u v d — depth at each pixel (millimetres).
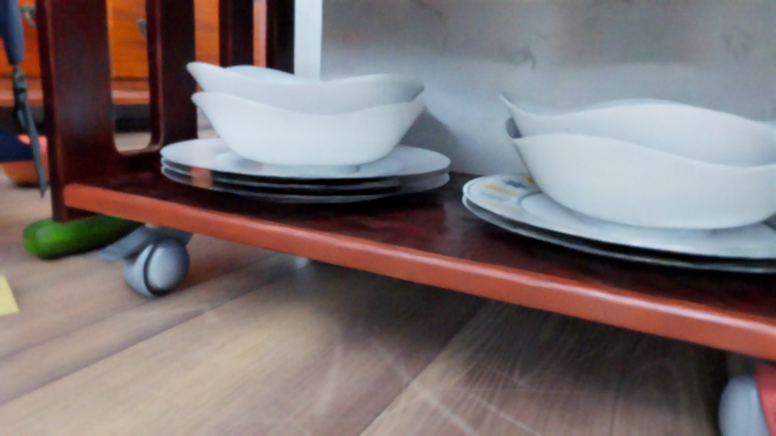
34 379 361
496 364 412
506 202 430
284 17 727
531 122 387
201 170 492
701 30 570
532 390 380
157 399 347
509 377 395
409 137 732
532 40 643
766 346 278
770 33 545
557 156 361
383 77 440
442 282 350
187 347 413
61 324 438
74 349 401
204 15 1698
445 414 347
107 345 409
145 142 1462
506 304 524
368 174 514
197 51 1695
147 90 1570
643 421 351
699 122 309
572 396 375
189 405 342
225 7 643
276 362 398
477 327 472
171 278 497
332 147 462
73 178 504
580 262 358
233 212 435
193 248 636
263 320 464
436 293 542
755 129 310
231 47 652
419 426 334
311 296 518
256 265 592
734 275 348
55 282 519
